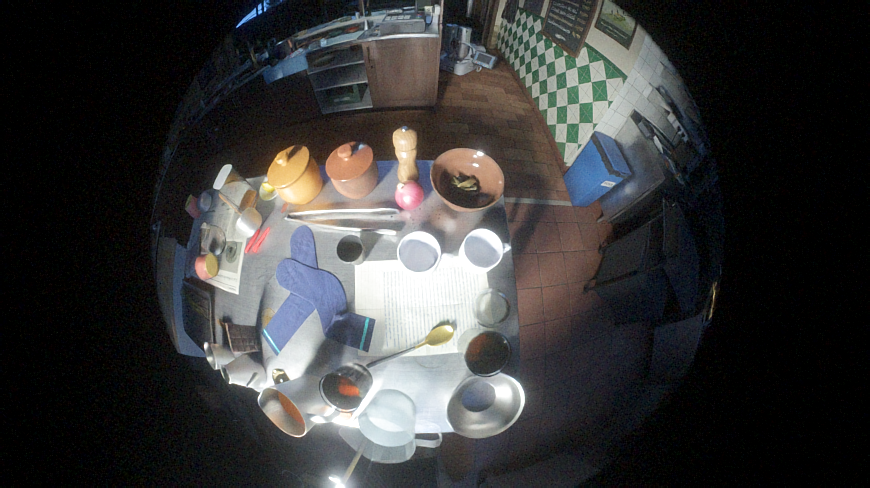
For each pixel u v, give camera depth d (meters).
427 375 0.371
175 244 0.353
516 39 1.999
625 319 1.067
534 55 1.721
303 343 0.369
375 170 0.470
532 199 1.591
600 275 1.211
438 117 1.883
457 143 1.761
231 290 0.381
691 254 0.475
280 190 0.402
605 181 1.187
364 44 1.105
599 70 0.874
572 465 0.414
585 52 0.920
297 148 0.423
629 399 0.865
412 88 1.600
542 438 0.862
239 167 1.590
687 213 1.976
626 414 0.770
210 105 0.990
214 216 0.458
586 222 1.556
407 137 0.392
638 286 0.817
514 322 0.421
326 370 0.352
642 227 0.937
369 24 1.149
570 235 1.495
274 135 1.764
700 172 1.170
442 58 2.150
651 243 0.883
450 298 0.435
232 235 0.442
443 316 0.420
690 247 0.491
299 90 1.369
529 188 1.629
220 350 0.256
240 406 0.654
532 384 1.069
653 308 0.755
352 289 0.428
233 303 0.369
